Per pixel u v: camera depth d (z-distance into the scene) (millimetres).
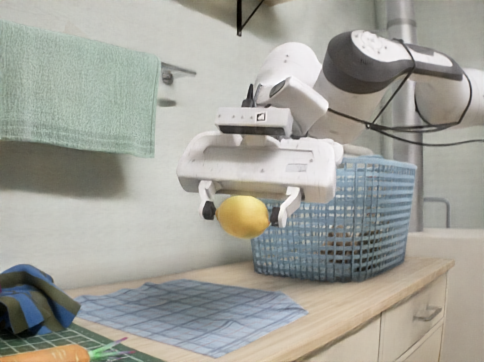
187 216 1084
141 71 872
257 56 1304
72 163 852
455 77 664
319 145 567
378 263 1006
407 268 1061
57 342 513
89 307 702
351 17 1800
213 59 1162
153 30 1010
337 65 586
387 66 579
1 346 470
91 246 879
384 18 1979
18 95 669
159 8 1023
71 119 751
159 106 1023
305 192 541
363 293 817
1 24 645
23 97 676
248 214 514
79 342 521
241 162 576
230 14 1216
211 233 1145
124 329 594
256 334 586
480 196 1700
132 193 962
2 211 737
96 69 793
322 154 556
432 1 1828
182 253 1068
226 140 602
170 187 1045
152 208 1003
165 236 1030
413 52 631
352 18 1807
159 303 751
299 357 555
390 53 589
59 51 731
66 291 809
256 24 1305
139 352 501
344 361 683
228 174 566
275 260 1003
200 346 536
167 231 1035
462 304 1299
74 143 753
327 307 725
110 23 919
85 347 505
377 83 581
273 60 669
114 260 921
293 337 573
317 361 618
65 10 834
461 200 1752
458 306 1307
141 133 875
